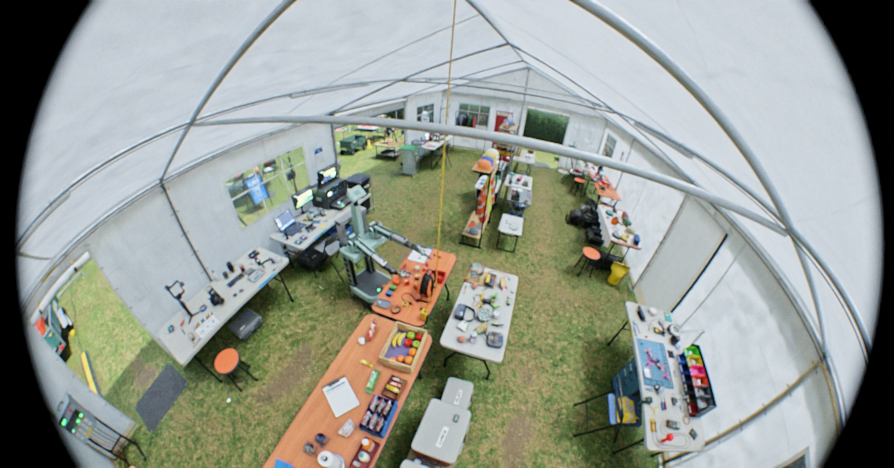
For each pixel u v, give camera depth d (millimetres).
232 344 2691
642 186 4458
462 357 2994
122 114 515
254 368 2511
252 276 2750
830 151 121
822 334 468
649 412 1730
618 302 3823
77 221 743
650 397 1796
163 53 443
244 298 2474
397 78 3479
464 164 8363
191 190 2164
